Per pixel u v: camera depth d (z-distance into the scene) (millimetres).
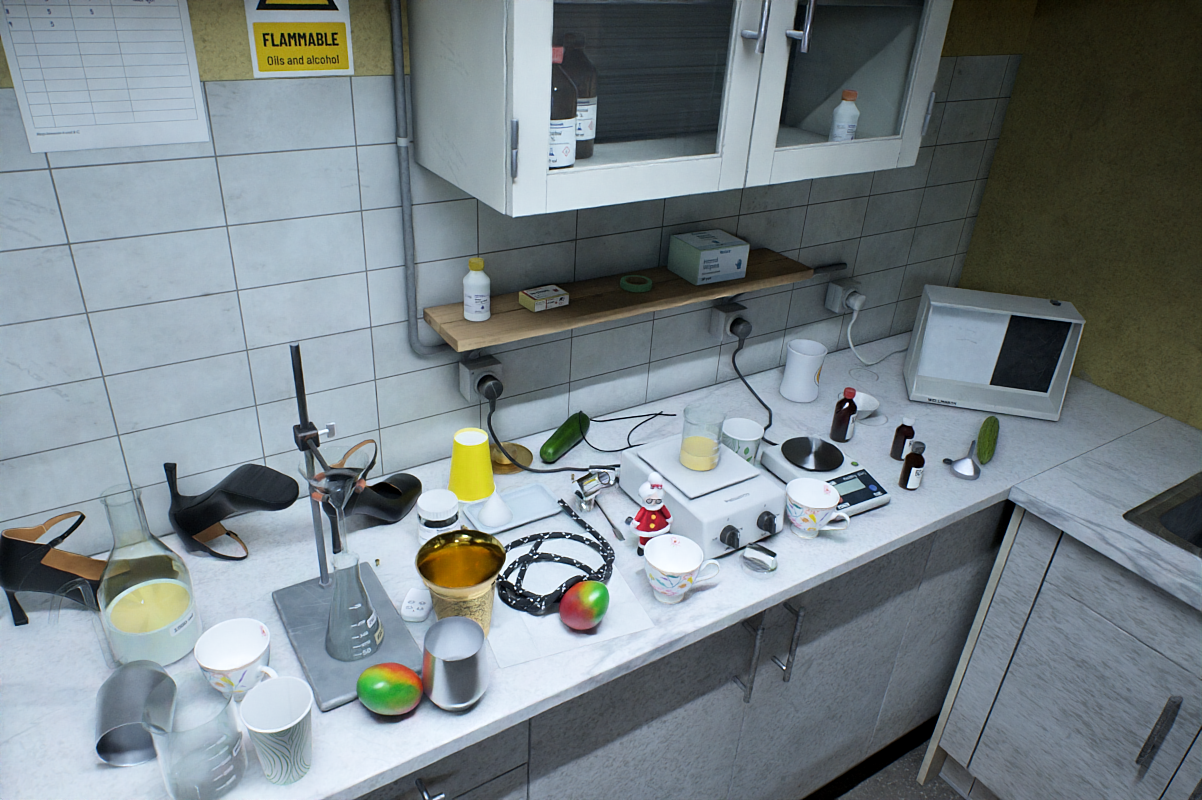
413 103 1282
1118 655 1577
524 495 1526
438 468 1593
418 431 1564
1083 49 1917
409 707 1068
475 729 1082
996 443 1784
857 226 1984
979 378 1952
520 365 1625
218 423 1349
